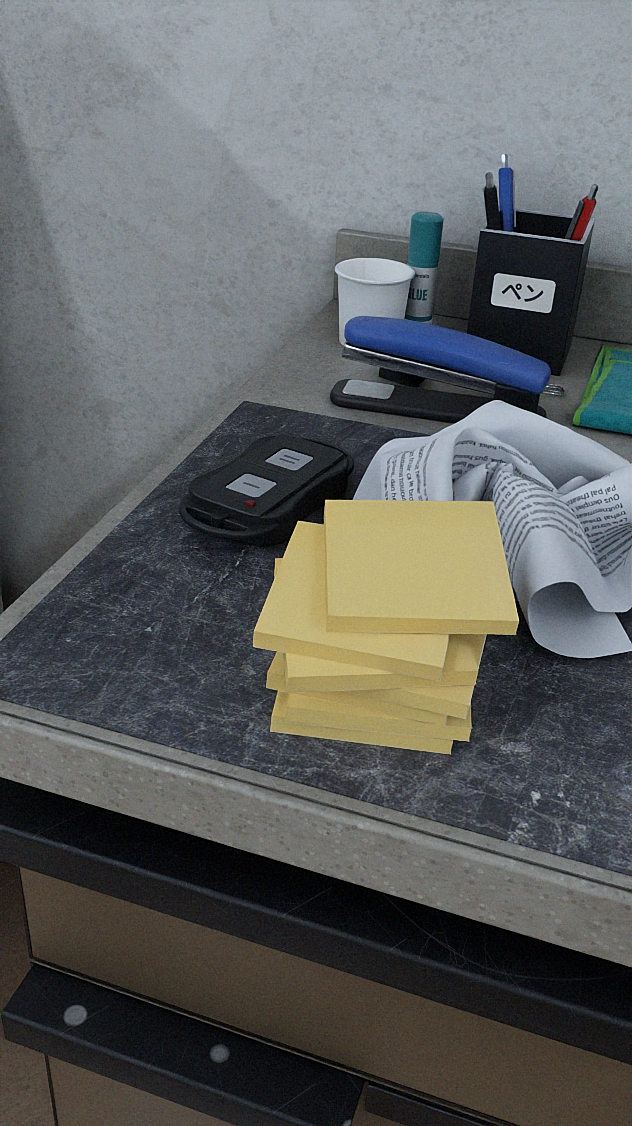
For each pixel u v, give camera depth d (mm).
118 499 1130
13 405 1113
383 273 832
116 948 555
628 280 831
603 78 778
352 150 865
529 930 395
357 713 424
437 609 413
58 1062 636
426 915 446
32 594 515
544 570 475
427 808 404
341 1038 529
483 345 692
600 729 448
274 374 769
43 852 475
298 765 421
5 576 1245
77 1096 650
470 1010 432
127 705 447
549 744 438
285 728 435
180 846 472
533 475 555
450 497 511
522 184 834
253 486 578
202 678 465
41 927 568
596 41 768
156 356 1025
